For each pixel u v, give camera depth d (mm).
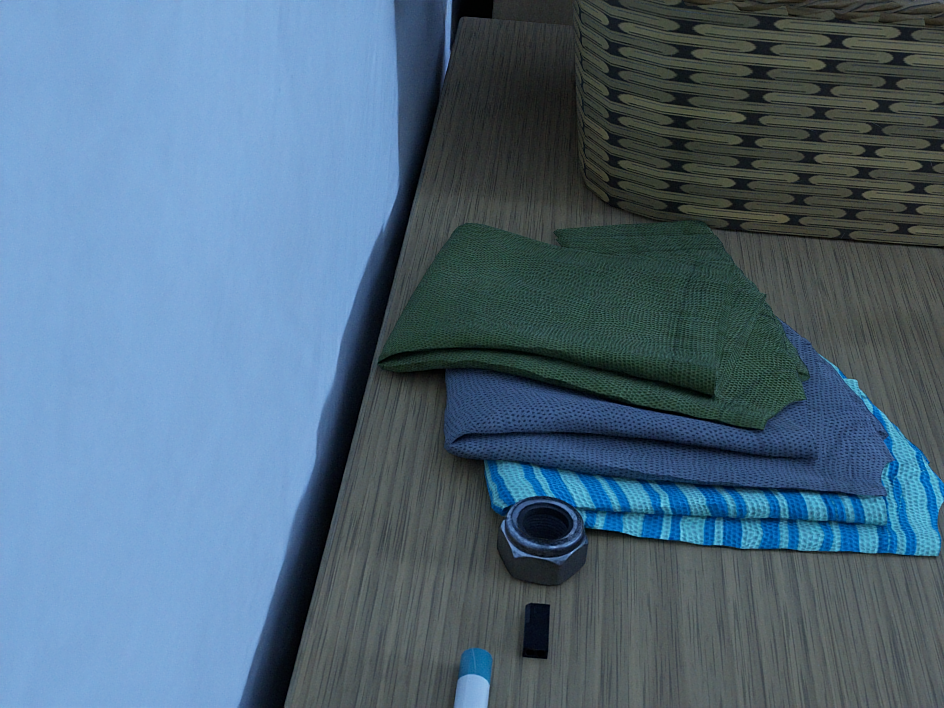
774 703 458
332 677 456
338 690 451
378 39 620
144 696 319
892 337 646
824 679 468
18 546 217
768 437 540
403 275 666
